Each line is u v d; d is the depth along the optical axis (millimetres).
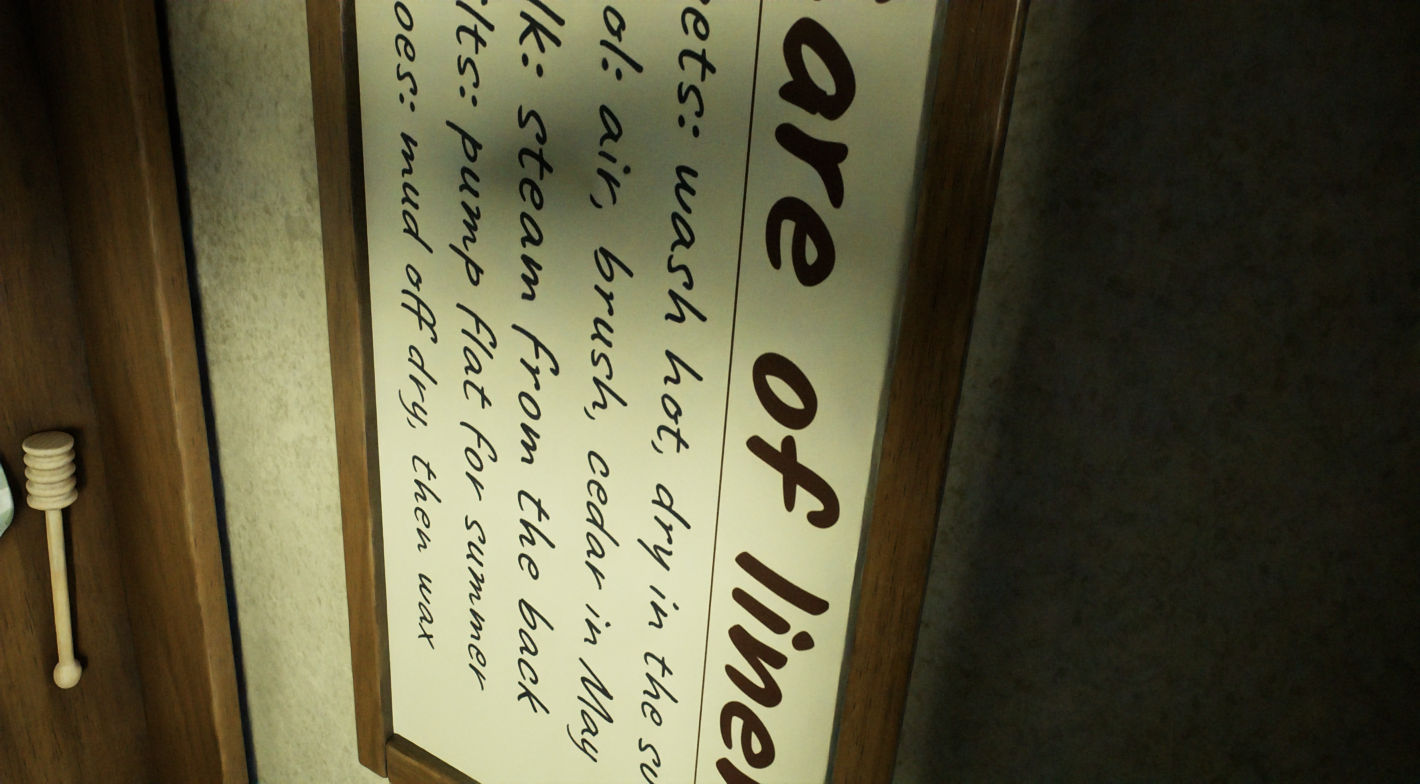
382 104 319
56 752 437
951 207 229
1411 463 211
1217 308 221
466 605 368
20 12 362
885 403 259
